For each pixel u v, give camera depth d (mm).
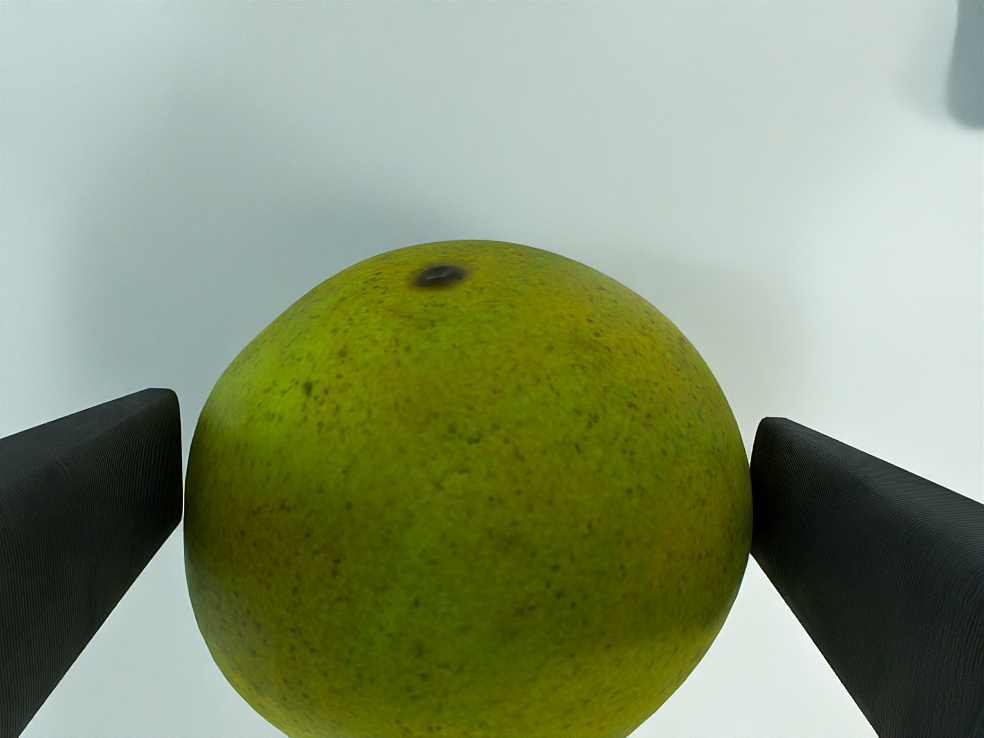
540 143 146
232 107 145
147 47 145
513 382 78
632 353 86
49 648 68
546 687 76
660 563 78
